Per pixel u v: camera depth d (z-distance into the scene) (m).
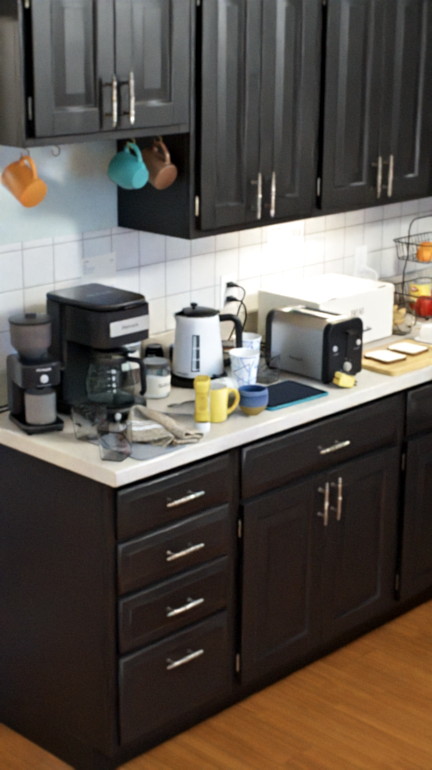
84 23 3.280
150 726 3.560
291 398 3.799
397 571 4.311
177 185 3.719
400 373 4.072
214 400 3.588
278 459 3.714
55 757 3.681
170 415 3.674
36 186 3.331
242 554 3.694
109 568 3.343
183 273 4.174
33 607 3.610
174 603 3.520
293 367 4.039
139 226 3.864
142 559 3.395
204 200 3.710
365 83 4.130
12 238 3.663
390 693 4.029
